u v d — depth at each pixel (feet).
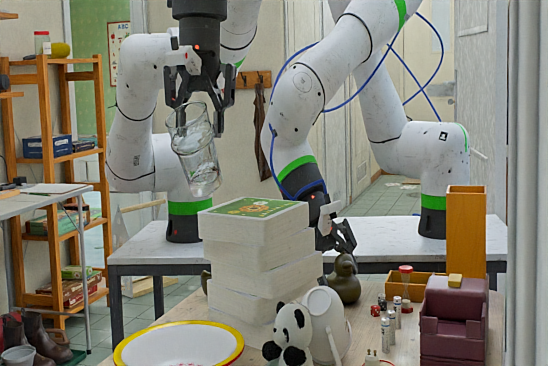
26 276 12.266
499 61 7.574
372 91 6.073
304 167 4.804
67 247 13.401
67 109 13.058
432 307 3.700
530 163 1.126
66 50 12.686
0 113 11.603
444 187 5.858
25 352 10.005
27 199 9.882
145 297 13.670
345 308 4.492
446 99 25.649
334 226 4.813
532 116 1.116
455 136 5.819
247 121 15.543
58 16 13.070
